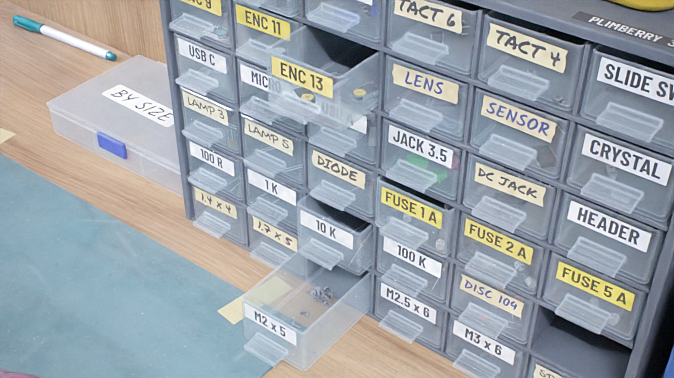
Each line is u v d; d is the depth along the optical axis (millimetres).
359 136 568
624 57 470
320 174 609
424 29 513
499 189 494
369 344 605
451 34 509
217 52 656
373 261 593
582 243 493
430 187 532
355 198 591
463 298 577
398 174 542
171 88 635
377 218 572
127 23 901
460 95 536
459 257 546
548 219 509
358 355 597
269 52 576
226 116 614
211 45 586
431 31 495
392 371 586
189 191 691
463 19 523
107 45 933
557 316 565
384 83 513
